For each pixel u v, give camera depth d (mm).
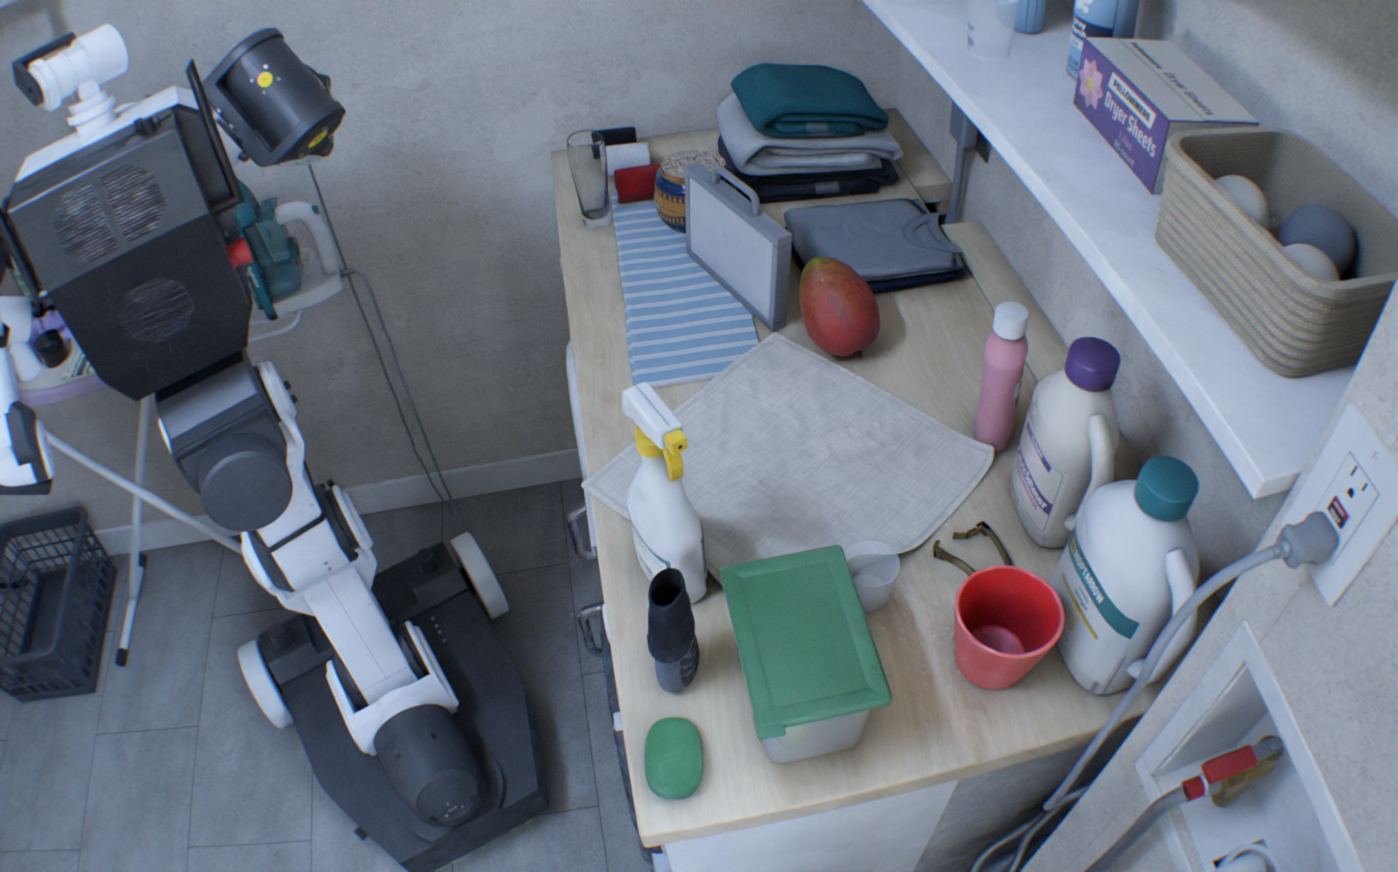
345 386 1993
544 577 2132
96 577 2160
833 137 1461
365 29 1432
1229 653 601
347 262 1766
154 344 916
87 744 1822
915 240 1383
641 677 936
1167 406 1014
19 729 1838
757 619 836
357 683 1577
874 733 879
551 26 1505
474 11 1455
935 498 1074
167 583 2150
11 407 884
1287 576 529
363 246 1748
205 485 980
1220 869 622
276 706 1759
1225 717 662
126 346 894
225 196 958
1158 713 723
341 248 1740
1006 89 858
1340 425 454
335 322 1864
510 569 2152
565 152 1674
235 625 2060
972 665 871
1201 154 635
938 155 1587
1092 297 1150
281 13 1370
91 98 863
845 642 815
